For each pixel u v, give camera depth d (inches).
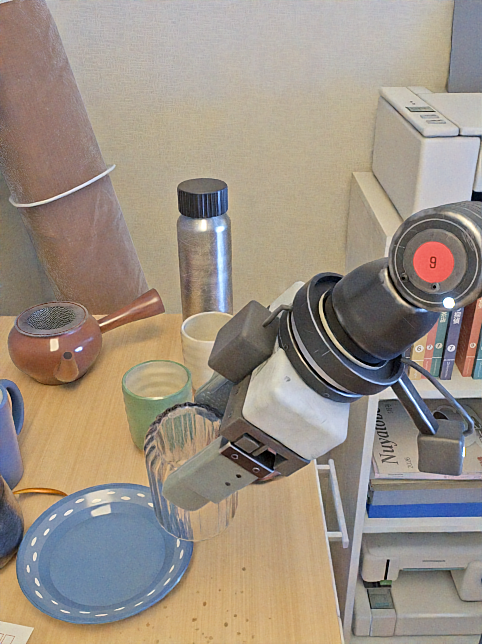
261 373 13.27
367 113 42.90
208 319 29.14
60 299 39.87
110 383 29.89
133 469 24.82
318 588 20.02
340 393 12.85
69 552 21.05
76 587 19.87
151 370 25.73
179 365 25.30
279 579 20.33
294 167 44.74
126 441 26.27
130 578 20.14
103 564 20.62
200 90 42.17
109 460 25.29
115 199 38.19
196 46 40.82
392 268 11.44
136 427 24.40
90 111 42.83
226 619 19.12
